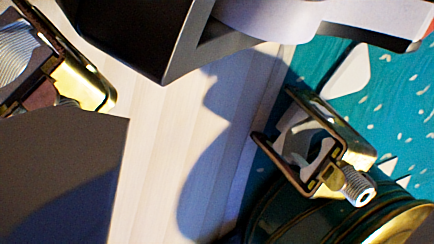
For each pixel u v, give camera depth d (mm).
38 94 271
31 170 103
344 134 447
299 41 335
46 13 335
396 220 492
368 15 371
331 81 493
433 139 647
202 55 319
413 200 501
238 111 461
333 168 436
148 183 451
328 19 366
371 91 538
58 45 278
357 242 480
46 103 268
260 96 465
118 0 297
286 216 510
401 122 594
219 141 468
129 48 300
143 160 435
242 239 541
